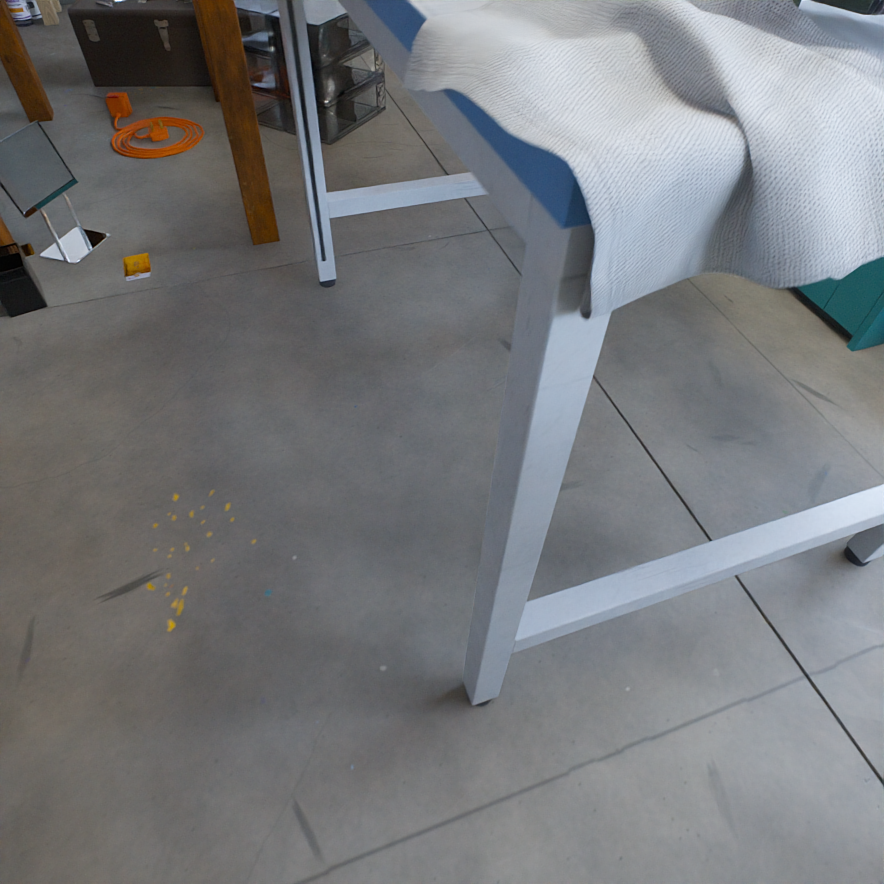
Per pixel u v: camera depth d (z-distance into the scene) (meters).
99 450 1.138
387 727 0.841
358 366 1.303
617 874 0.739
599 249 0.274
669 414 1.238
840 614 0.967
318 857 0.741
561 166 0.263
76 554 0.997
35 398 1.218
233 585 0.970
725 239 0.315
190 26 2.110
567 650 0.918
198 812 0.768
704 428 1.216
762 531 0.805
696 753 0.829
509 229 1.669
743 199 0.296
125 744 0.816
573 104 0.283
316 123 1.189
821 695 0.886
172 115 2.090
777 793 0.800
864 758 0.836
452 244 1.613
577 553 1.026
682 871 0.743
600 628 0.942
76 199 1.716
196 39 2.141
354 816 0.771
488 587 0.600
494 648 0.697
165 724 0.834
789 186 0.275
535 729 0.844
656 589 0.747
